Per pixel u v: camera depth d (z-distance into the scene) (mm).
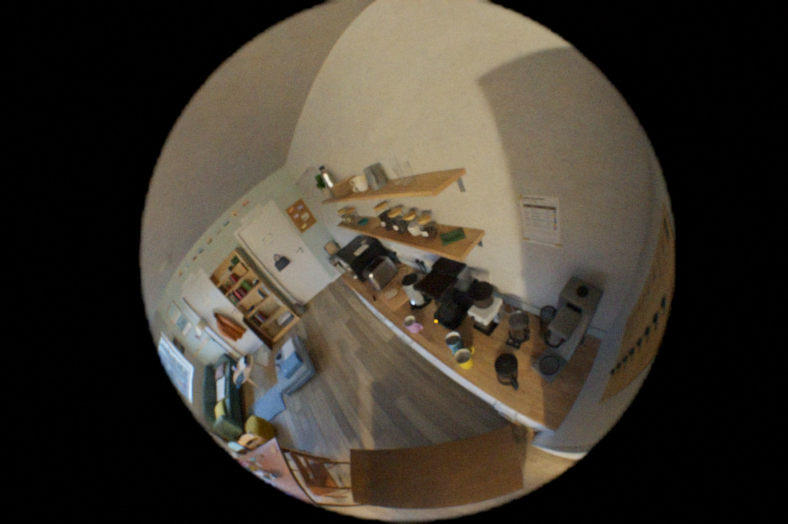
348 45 531
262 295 3219
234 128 739
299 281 3852
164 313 1696
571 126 325
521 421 891
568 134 348
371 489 674
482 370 854
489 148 574
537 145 445
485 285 910
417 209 1149
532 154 477
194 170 695
